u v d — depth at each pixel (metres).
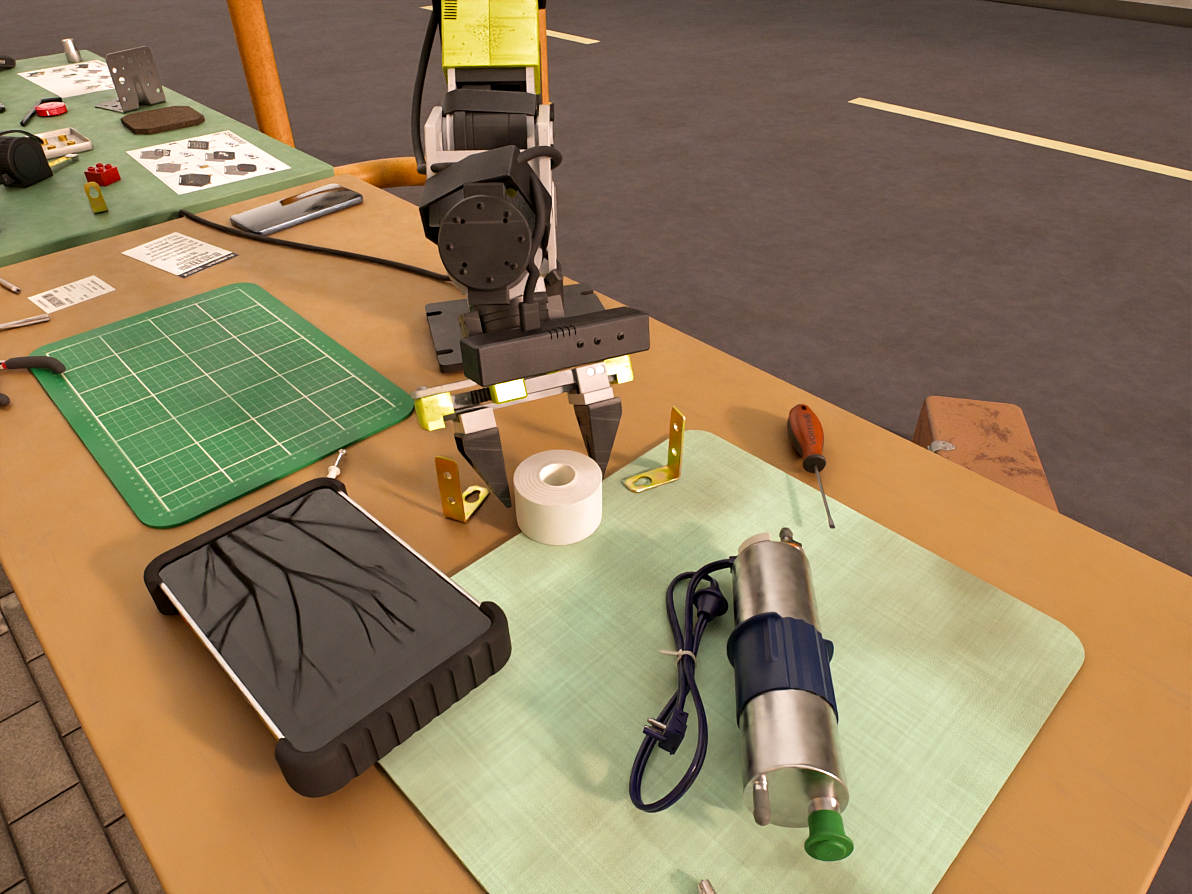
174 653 0.506
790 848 0.404
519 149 0.541
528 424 0.697
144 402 0.723
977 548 0.575
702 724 0.417
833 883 0.390
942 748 0.447
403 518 0.604
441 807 0.422
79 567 0.566
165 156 1.275
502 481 0.570
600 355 0.524
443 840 0.411
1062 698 0.476
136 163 1.252
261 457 0.658
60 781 1.229
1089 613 0.527
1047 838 0.410
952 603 0.530
